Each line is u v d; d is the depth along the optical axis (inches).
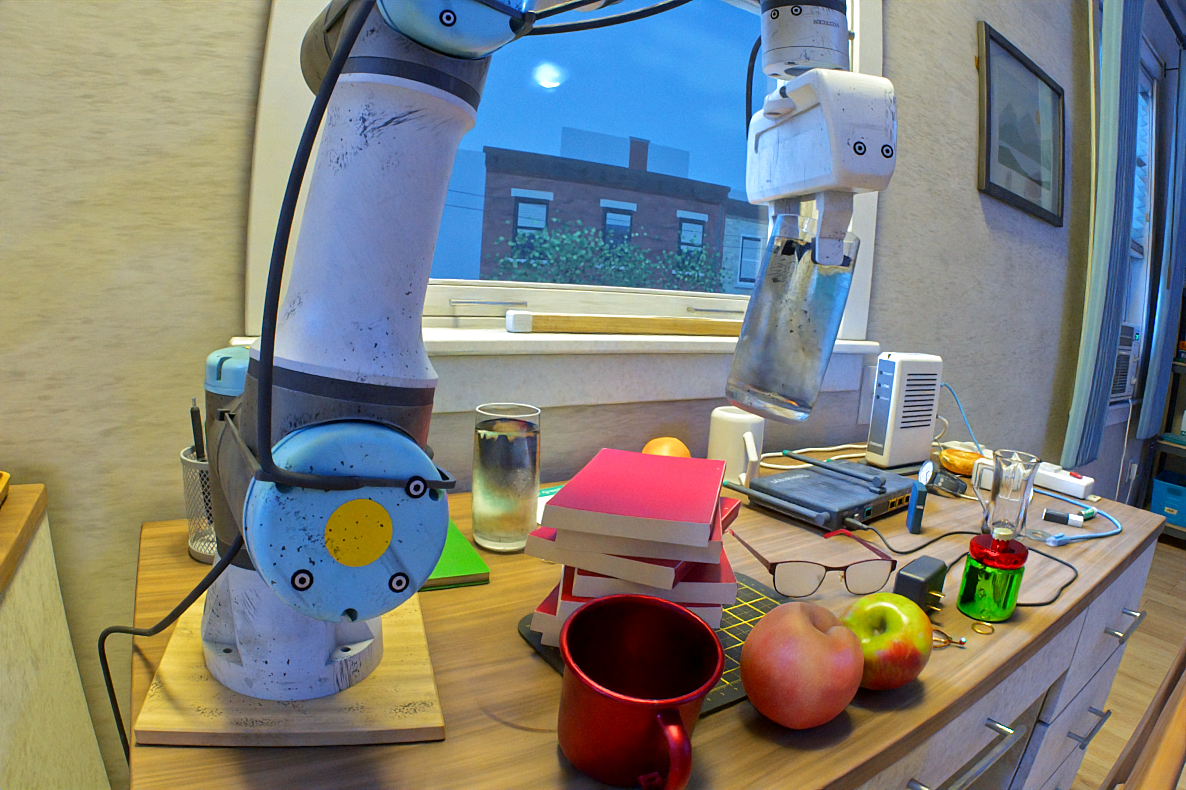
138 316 24.53
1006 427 68.34
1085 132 72.42
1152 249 96.67
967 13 52.67
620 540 18.92
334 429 10.61
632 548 18.92
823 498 32.04
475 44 10.79
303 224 11.33
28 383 22.20
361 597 11.16
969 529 32.36
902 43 47.63
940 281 55.31
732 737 16.18
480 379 33.35
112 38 21.32
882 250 49.85
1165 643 72.98
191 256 25.36
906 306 52.89
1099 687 33.67
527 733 15.90
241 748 13.55
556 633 19.29
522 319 34.66
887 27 46.33
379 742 14.68
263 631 14.85
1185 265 97.90
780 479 34.83
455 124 11.68
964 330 59.09
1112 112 64.91
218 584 15.27
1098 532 31.96
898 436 41.77
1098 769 50.59
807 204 48.60
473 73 11.48
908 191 50.64
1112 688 64.04
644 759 13.66
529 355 34.59
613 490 20.64
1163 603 85.18
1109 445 96.38
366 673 16.59
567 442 37.52
